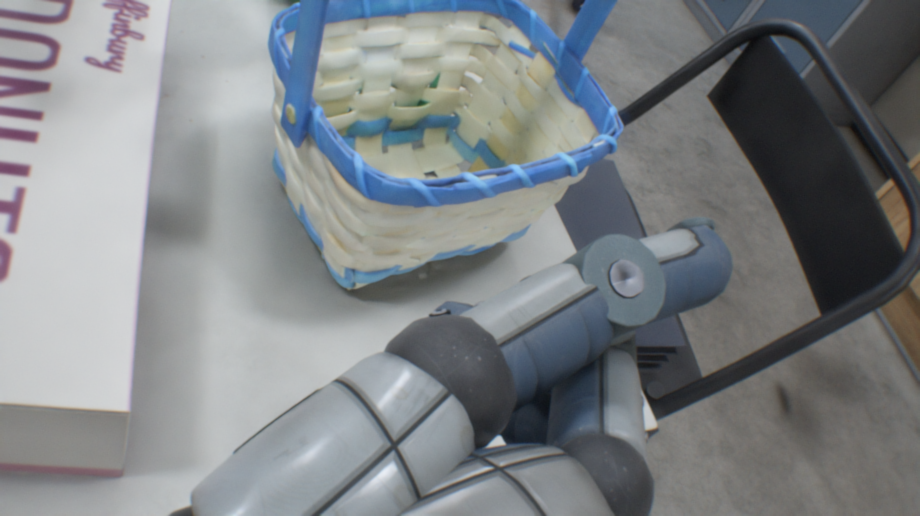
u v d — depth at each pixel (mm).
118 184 362
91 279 327
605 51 2238
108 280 330
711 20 2554
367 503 98
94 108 385
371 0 465
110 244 341
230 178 483
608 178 996
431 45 510
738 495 1424
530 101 513
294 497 96
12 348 295
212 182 476
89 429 305
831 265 823
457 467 107
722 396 1568
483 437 118
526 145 516
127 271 337
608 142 436
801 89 886
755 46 945
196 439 375
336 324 447
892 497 1571
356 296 465
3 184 338
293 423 107
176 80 517
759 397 1606
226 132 505
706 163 2077
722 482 1430
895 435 1698
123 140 379
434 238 427
